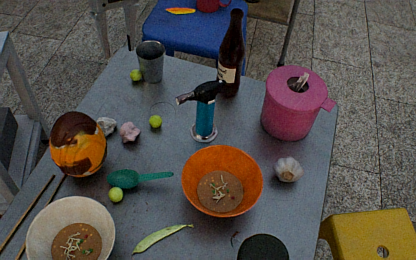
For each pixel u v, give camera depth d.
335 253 0.958
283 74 0.821
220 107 0.913
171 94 0.931
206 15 1.264
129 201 0.753
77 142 0.682
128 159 0.812
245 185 0.759
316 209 0.761
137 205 0.749
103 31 0.668
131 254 0.689
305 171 0.815
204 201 0.741
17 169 1.206
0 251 0.672
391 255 0.935
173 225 0.727
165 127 0.869
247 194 0.742
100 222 0.684
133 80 0.941
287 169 0.759
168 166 0.807
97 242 0.680
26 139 1.280
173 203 0.755
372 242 0.956
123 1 0.651
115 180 0.777
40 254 0.637
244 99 0.932
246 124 0.885
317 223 0.743
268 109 0.826
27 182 0.766
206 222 0.734
